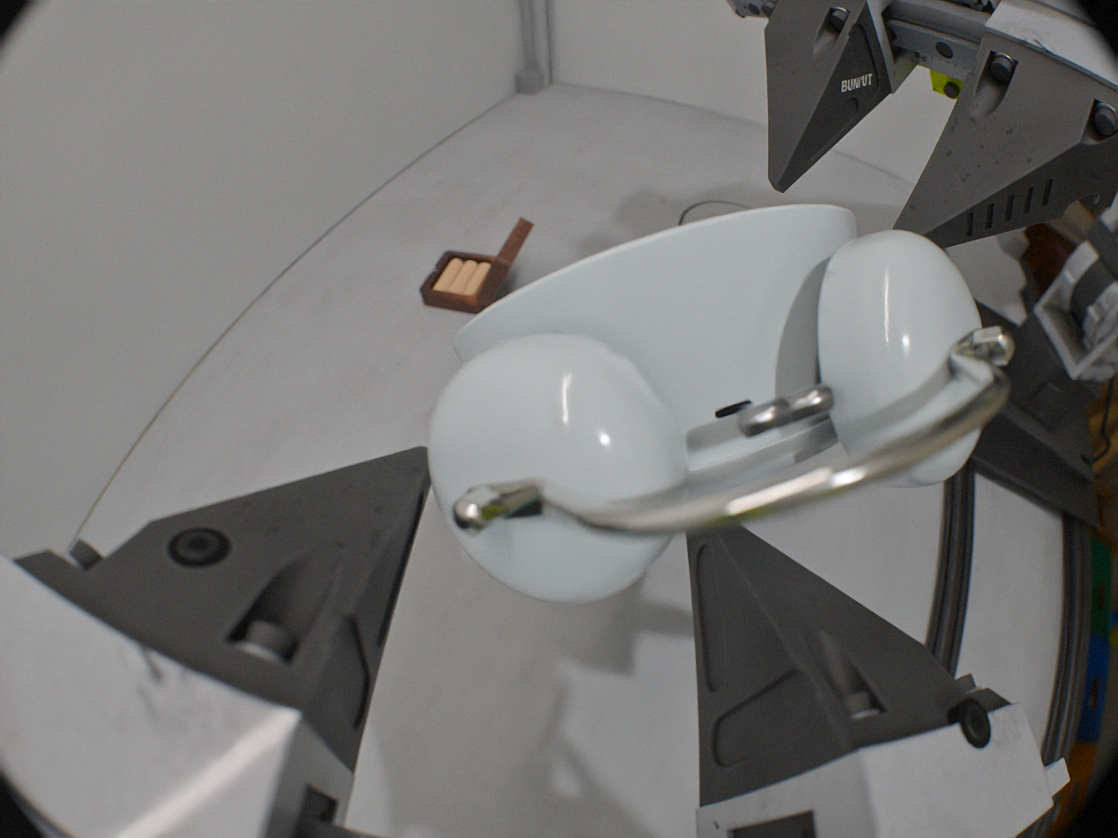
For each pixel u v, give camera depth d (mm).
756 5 121
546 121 617
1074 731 155
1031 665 200
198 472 325
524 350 65
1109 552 723
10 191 153
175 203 301
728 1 137
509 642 258
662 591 271
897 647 55
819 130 103
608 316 77
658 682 241
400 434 338
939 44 73
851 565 268
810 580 73
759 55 524
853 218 85
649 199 490
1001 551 254
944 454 55
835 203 495
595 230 459
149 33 193
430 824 196
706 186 506
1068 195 55
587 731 227
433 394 356
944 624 220
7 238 165
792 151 105
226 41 260
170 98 246
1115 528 842
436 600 273
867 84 97
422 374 367
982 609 234
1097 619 671
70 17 124
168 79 234
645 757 217
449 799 205
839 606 65
